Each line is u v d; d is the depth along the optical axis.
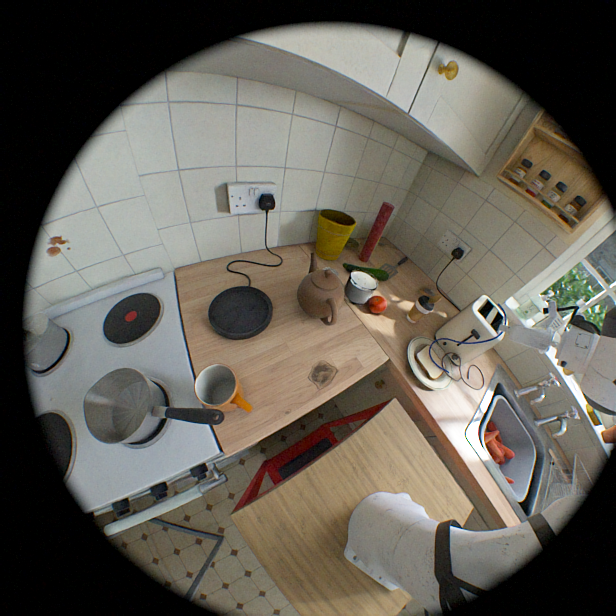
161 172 0.291
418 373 0.515
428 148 0.534
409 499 0.311
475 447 0.431
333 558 0.226
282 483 0.294
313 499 0.286
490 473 0.392
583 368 0.195
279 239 0.680
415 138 0.454
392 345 0.572
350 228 0.611
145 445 0.250
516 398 0.598
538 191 0.363
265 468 0.729
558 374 0.501
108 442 0.184
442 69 0.159
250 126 0.319
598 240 0.355
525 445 0.535
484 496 0.361
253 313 0.483
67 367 0.250
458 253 0.700
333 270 0.685
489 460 0.416
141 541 0.486
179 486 0.631
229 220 0.504
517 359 0.655
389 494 0.311
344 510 0.285
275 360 0.443
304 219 0.665
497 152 0.439
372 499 0.295
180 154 0.286
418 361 0.544
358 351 0.524
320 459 0.334
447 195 0.671
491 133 0.345
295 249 0.725
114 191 0.248
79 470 0.170
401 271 0.858
